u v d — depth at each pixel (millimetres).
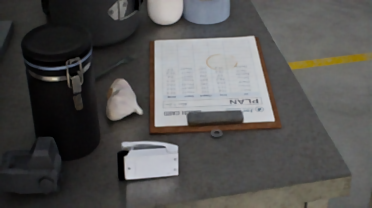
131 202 1027
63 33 1065
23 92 1265
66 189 1049
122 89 1174
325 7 3599
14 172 1009
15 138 1152
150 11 1456
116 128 1177
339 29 3404
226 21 1498
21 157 1043
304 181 1070
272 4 3622
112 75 1315
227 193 1046
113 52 1386
